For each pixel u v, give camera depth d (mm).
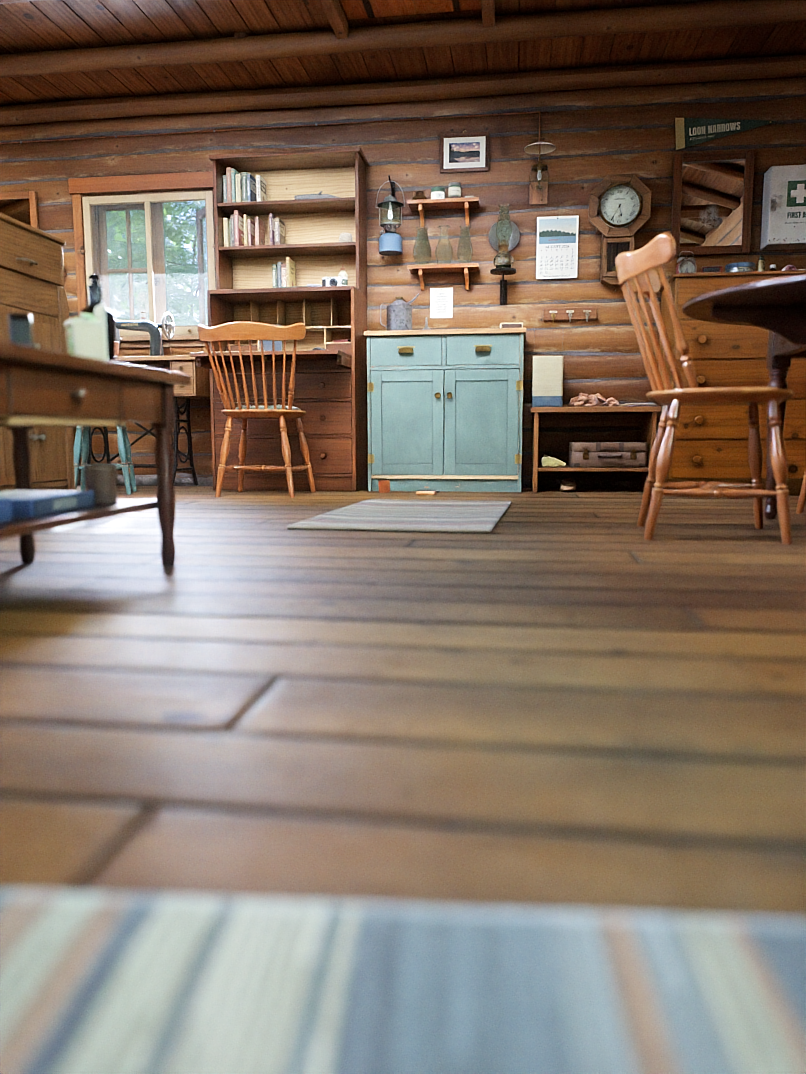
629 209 4462
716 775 755
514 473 4447
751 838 637
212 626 1347
